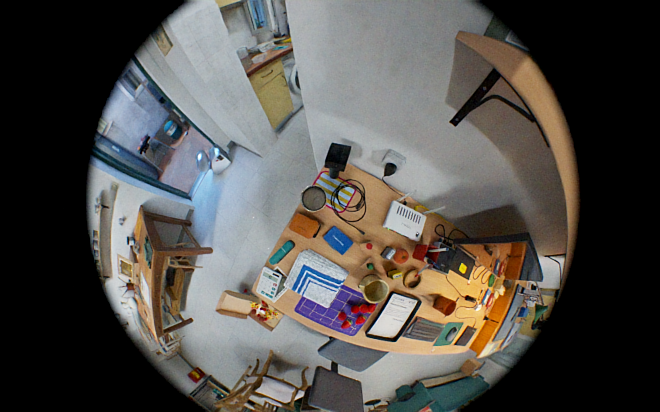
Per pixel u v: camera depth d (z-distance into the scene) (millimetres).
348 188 594
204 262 1151
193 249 913
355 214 571
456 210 467
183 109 656
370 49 169
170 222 912
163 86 317
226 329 935
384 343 414
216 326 925
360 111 345
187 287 1027
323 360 901
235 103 766
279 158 1468
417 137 317
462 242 362
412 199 588
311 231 499
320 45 194
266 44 772
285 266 515
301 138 1535
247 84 742
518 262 163
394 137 367
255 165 1449
